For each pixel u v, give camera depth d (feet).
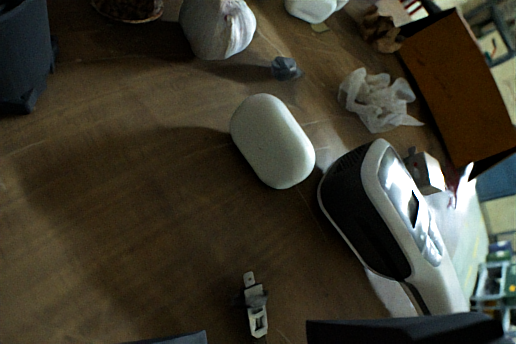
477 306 8.037
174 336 0.317
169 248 0.458
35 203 0.355
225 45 0.460
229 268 0.509
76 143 0.395
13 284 0.325
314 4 0.677
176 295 0.453
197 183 0.498
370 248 0.597
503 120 0.971
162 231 0.455
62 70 0.386
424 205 0.582
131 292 0.417
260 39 0.647
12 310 0.320
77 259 0.381
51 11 0.372
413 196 0.567
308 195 0.635
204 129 0.520
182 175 0.485
